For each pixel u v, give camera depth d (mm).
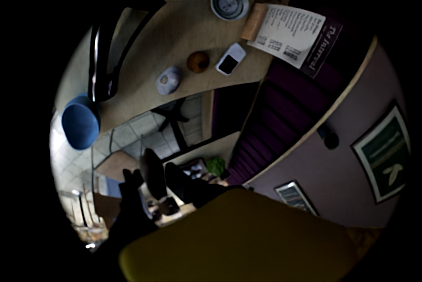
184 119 1256
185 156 556
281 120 902
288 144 964
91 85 61
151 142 1221
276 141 1068
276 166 1398
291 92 703
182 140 921
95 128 127
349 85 317
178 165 586
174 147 1613
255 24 166
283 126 903
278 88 780
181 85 253
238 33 200
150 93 212
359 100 358
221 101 810
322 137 624
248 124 1276
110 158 479
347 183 572
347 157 557
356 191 477
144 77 171
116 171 593
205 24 147
